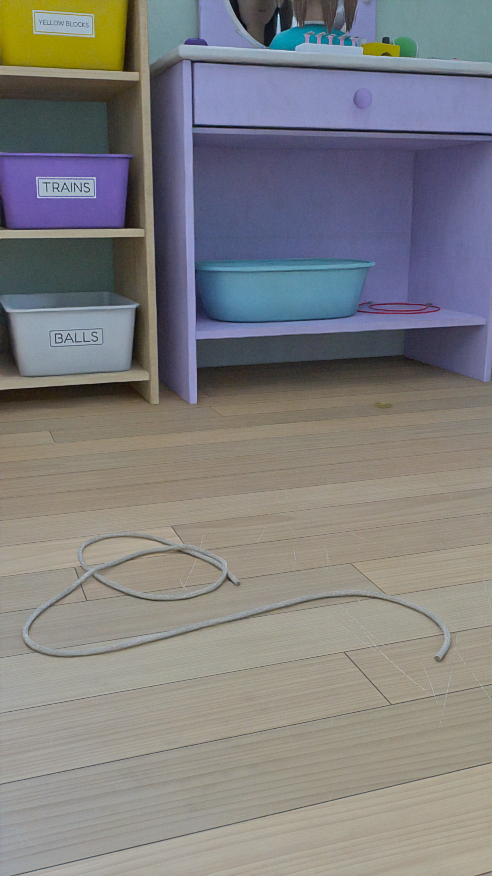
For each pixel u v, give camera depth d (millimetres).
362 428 1436
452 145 1831
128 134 1599
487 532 975
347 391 1727
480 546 935
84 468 1219
